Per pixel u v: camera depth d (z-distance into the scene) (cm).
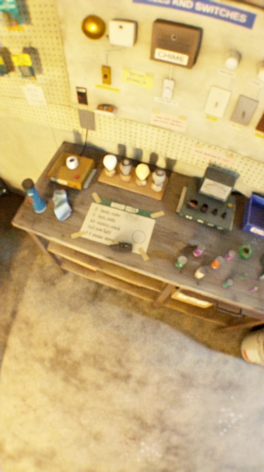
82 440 142.0
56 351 167.9
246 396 155.8
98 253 104.7
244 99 72.3
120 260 103.7
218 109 80.0
